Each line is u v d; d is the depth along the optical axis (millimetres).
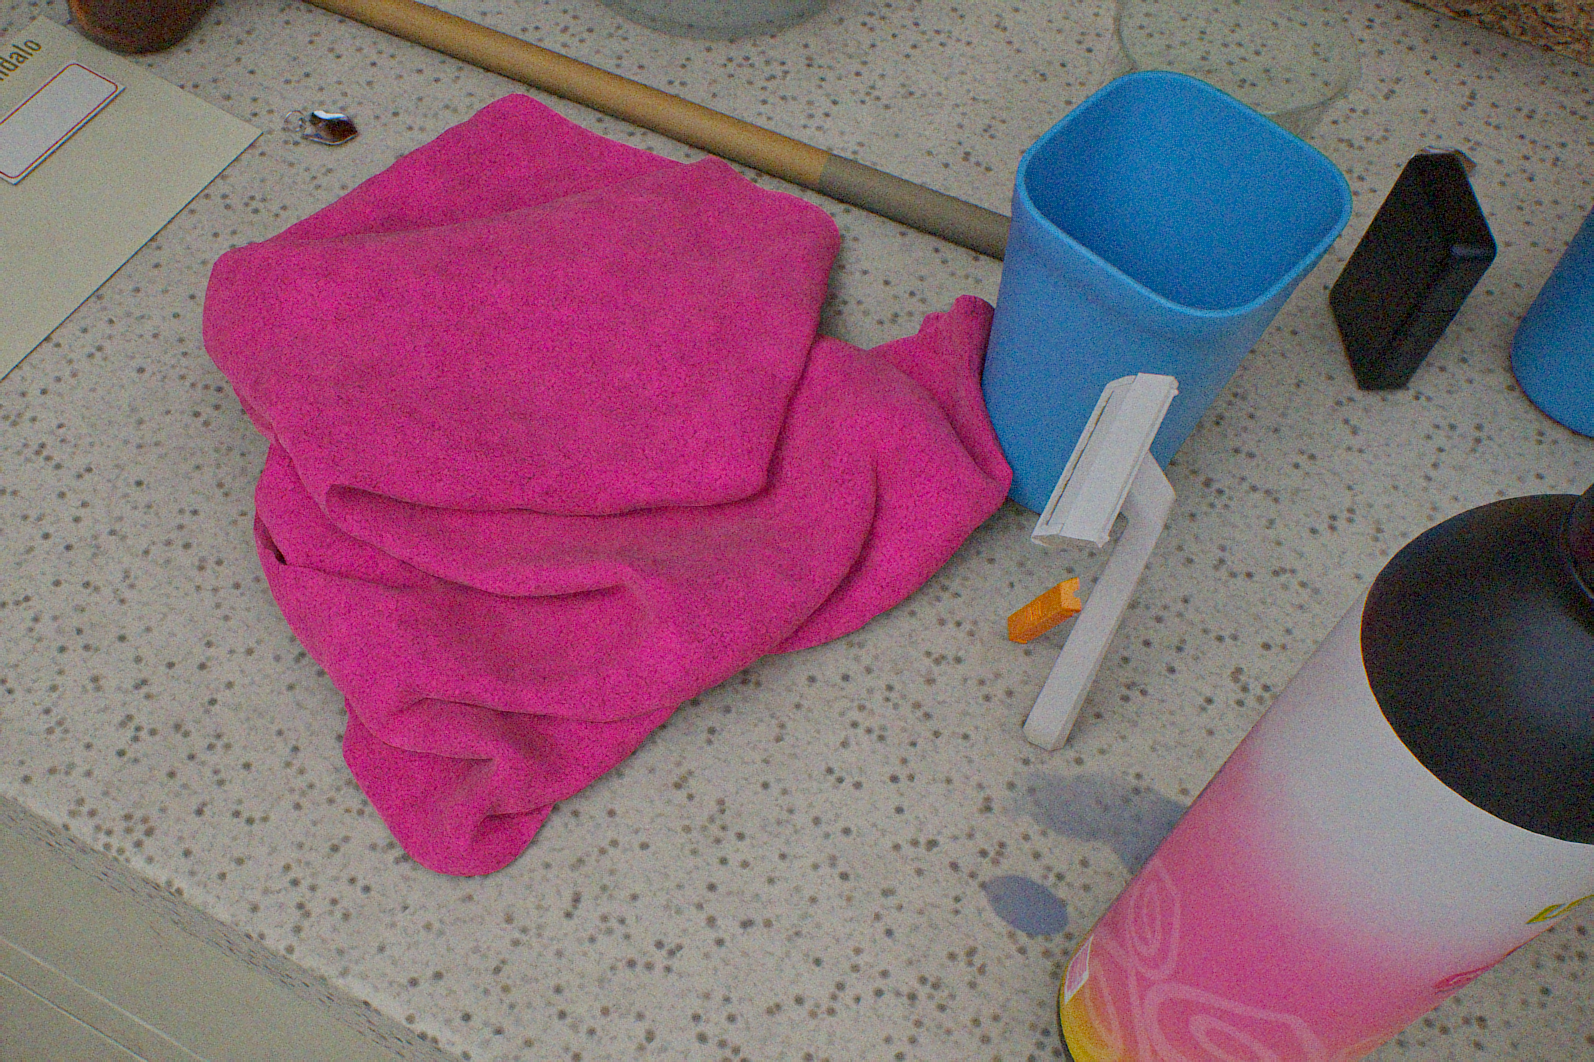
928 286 504
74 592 446
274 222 512
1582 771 228
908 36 557
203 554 453
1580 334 456
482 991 395
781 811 419
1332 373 490
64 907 504
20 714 428
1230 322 372
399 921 403
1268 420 482
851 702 434
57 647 438
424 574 436
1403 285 461
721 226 497
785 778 423
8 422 473
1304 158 396
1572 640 226
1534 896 251
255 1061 536
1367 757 251
